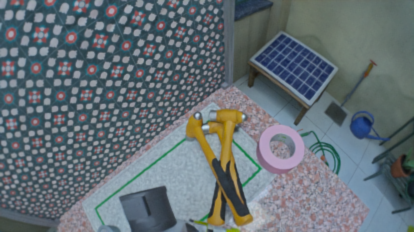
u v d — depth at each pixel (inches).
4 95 6.04
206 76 21.62
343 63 46.26
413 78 26.92
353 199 16.72
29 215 11.80
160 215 6.46
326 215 16.37
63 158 13.15
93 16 8.52
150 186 19.23
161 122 21.34
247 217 13.68
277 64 48.28
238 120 19.31
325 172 18.90
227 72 23.59
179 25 13.99
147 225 6.07
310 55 46.51
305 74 45.24
